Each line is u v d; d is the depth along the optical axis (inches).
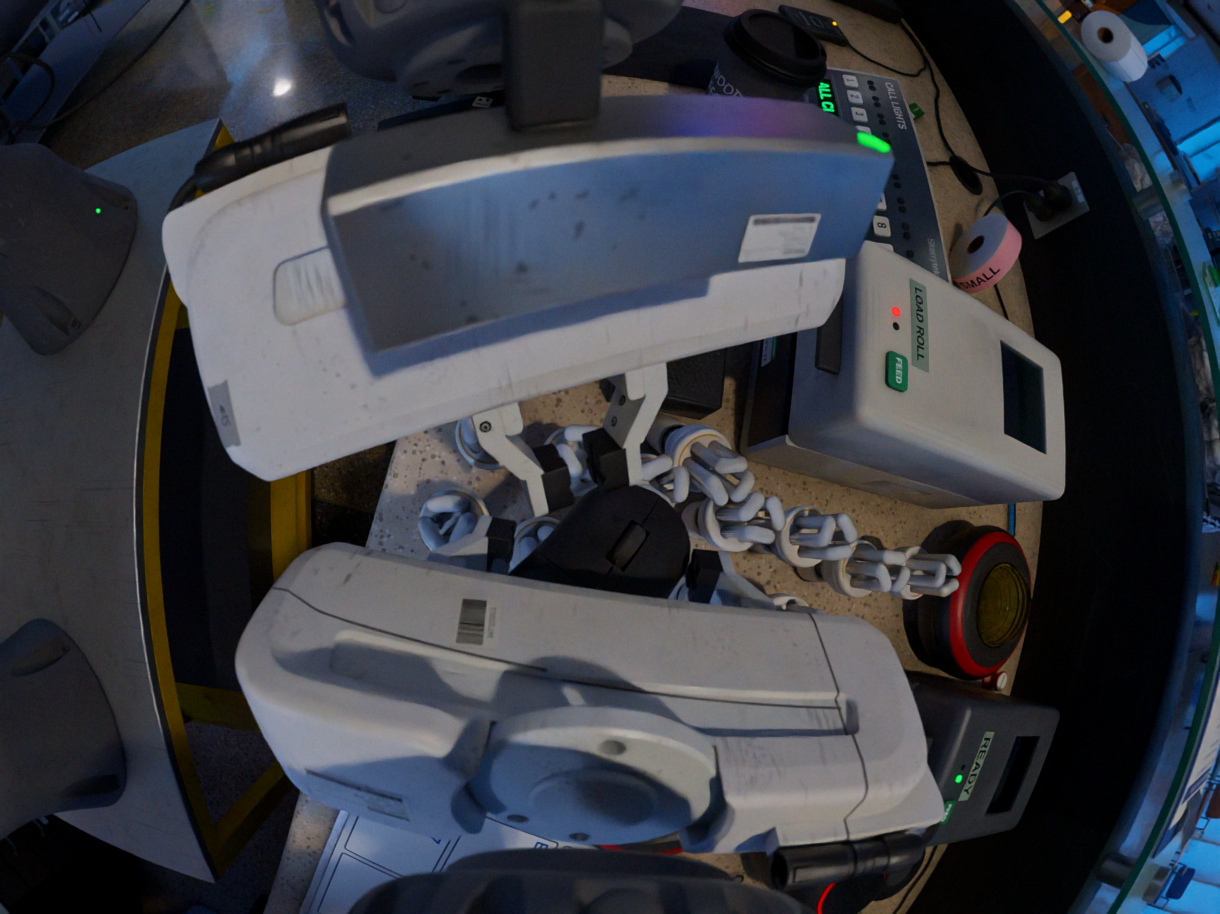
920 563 13.38
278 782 21.77
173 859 11.70
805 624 6.07
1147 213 12.79
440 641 4.87
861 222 3.09
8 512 11.53
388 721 3.45
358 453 41.95
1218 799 61.72
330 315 4.14
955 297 11.08
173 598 26.17
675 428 14.77
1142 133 9.87
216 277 3.46
